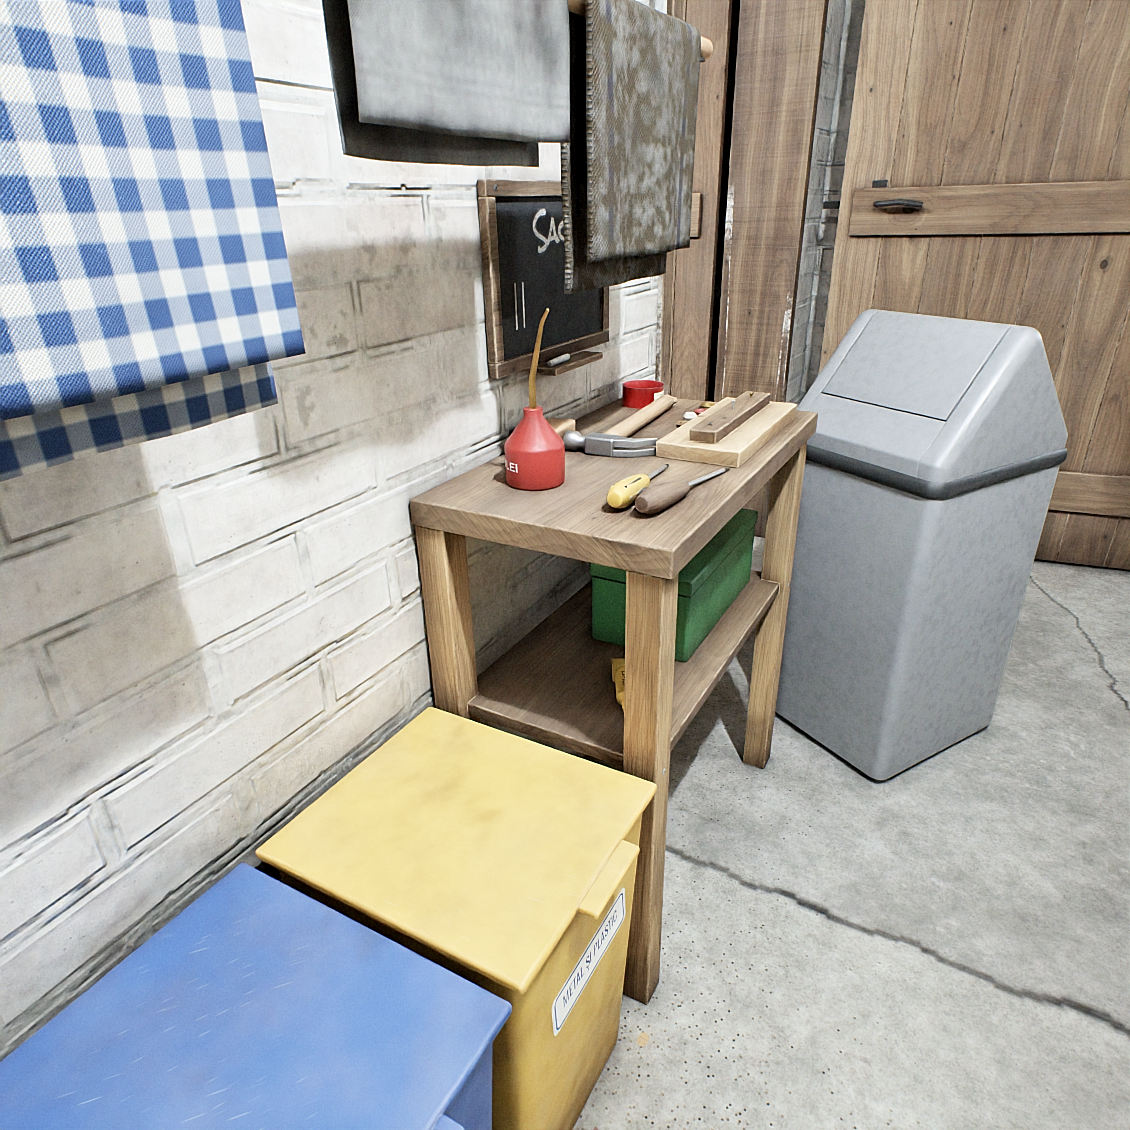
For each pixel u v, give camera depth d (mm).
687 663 1153
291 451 781
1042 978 1143
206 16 428
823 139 2284
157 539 669
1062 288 2110
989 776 1538
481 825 841
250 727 803
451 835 828
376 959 694
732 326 2412
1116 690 1796
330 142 748
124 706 675
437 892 760
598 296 1254
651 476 976
